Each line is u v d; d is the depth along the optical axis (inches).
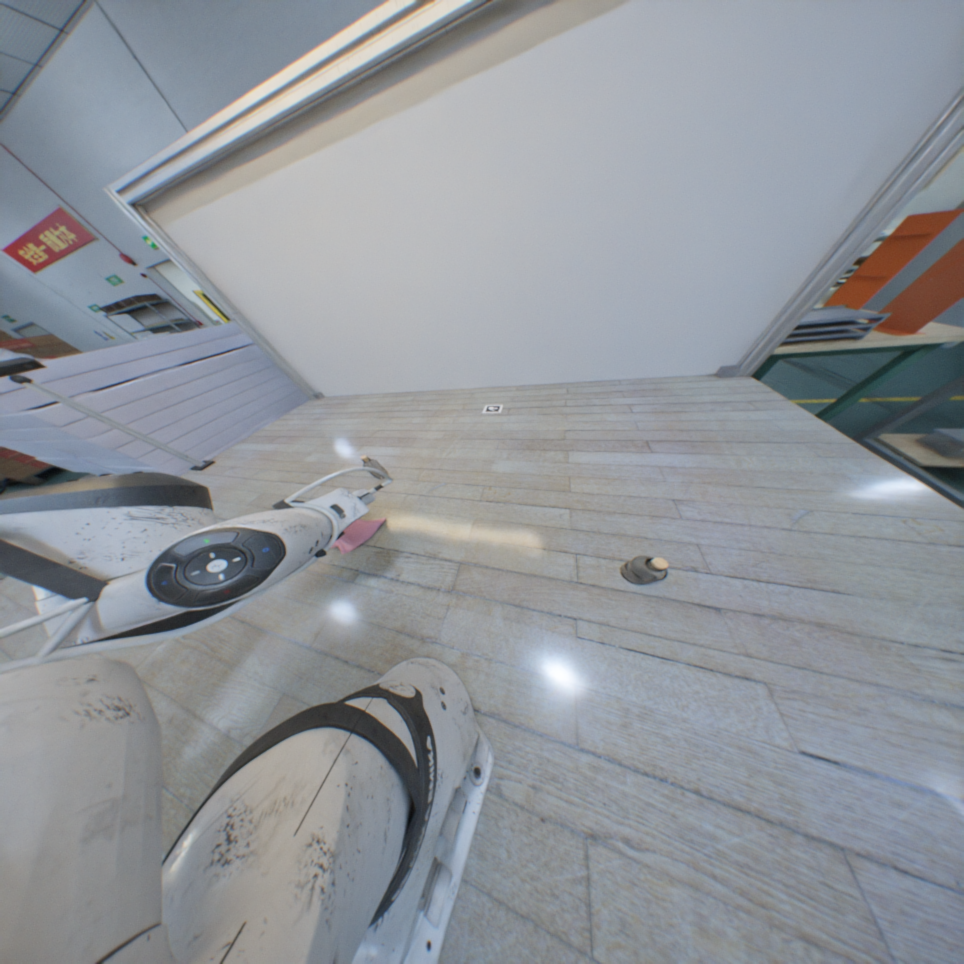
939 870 6.70
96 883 2.50
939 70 13.70
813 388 68.32
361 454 29.68
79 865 2.51
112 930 2.38
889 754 8.19
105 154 100.96
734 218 19.69
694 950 6.44
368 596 15.52
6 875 2.28
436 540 18.00
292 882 3.45
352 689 11.96
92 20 73.92
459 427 30.87
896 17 12.85
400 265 27.42
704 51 14.53
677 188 19.00
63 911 2.29
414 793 5.88
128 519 7.14
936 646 9.89
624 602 12.92
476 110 17.86
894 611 10.91
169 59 76.98
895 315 32.92
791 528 14.45
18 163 110.59
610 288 25.29
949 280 28.62
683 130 16.85
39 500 6.34
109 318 168.91
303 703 11.85
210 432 57.89
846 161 16.60
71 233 133.34
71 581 6.06
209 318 185.73
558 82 16.29
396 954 5.92
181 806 9.91
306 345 40.15
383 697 8.11
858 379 68.10
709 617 11.83
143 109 87.56
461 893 7.56
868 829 7.29
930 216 31.68
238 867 3.90
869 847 7.09
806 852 7.18
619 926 6.82
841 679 9.63
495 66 16.27
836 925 6.40
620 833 7.89
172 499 8.05
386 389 45.25
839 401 40.39
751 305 24.14
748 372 28.43
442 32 15.46
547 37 15.12
